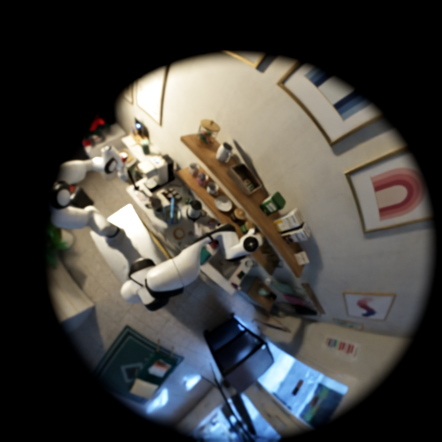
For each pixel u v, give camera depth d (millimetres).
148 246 819
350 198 348
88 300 757
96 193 980
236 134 424
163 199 907
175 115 435
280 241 629
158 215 873
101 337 764
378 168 194
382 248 352
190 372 1356
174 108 391
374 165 199
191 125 470
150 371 787
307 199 491
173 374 1195
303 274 965
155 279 276
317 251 681
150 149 773
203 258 1034
